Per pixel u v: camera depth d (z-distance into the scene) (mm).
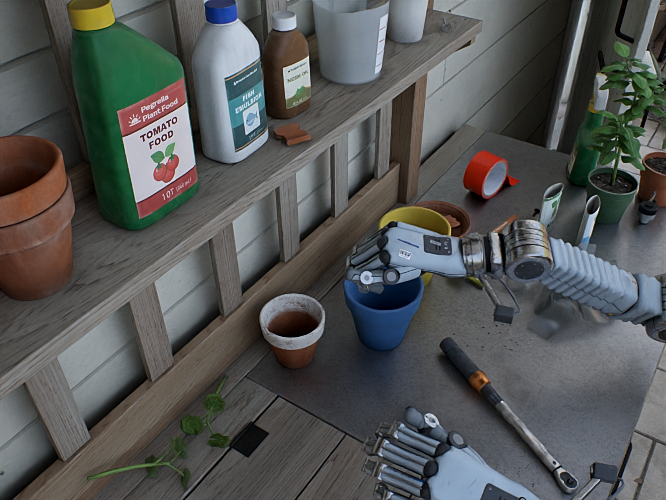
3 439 778
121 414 877
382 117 1233
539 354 1087
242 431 968
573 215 1387
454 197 1441
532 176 1505
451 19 1096
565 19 2264
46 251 539
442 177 1503
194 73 685
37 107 661
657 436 1982
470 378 1021
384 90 888
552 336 1118
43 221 515
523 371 1059
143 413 915
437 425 717
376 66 899
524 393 1025
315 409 1004
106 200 637
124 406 887
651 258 1277
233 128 716
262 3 839
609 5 1904
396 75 925
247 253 1088
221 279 972
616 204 1313
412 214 1217
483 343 1107
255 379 1050
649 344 1102
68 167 720
